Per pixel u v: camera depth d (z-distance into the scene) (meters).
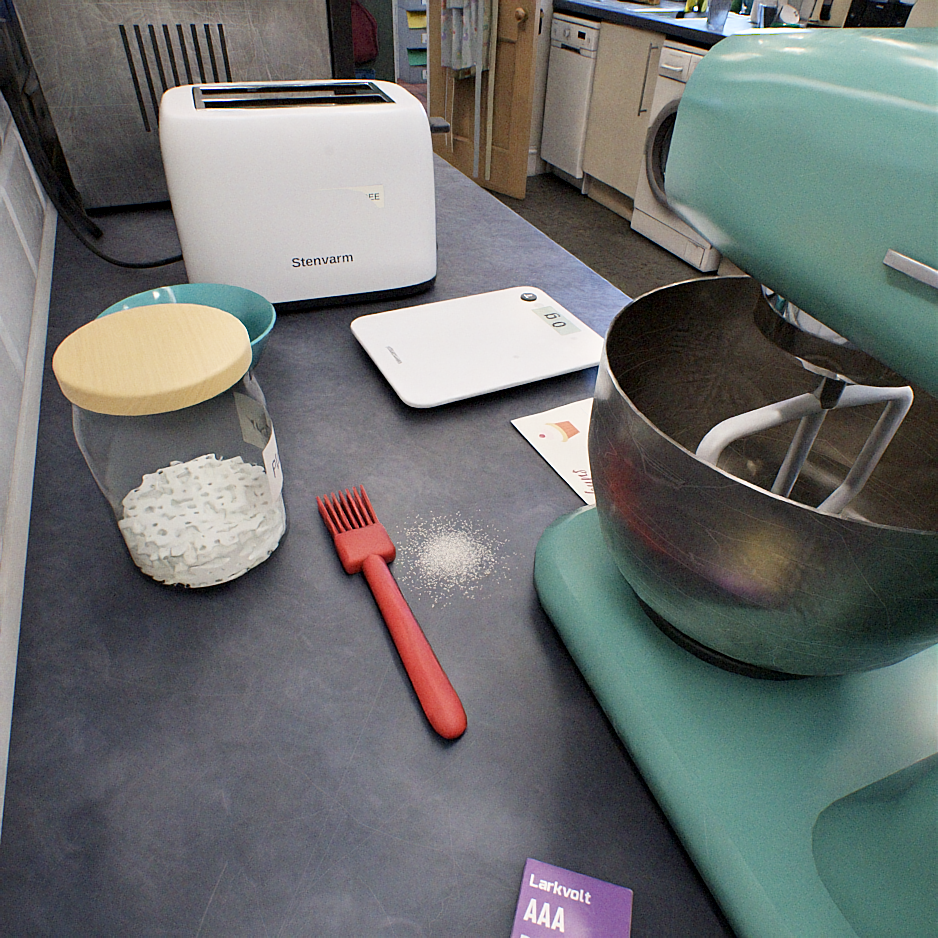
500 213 0.970
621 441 0.287
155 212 0.922
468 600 0.422
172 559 0.397
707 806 0.294
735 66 0.254
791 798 0.298
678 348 0.400
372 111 0.620
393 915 0.289
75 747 0.340
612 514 0.310
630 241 3.361
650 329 0.377
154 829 0.312
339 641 0.395
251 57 0.859
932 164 0.184
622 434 0.285
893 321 0.204
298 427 0.555
